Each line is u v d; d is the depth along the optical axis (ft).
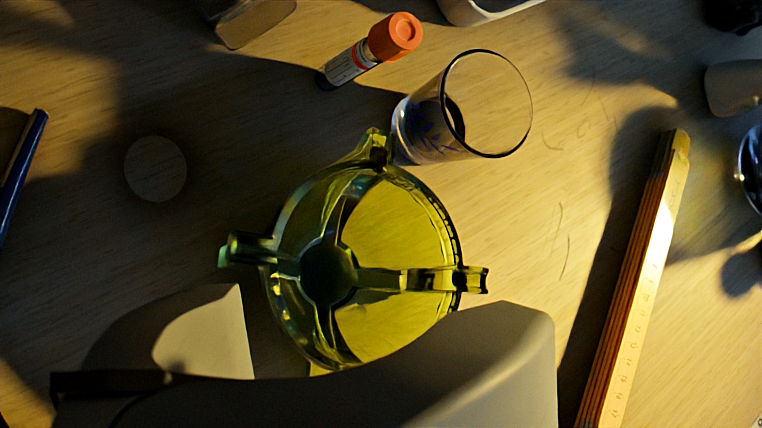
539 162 1.380
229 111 0.981
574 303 1.335
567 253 1.361
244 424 0.378
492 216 1.265
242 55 1.019
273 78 1.046
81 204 0.786
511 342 0.538
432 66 1.268
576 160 1.450
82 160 0.803
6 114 0.734
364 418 0.403
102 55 0.861
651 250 1.434
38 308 0.694
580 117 1.493
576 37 1.555
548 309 1.288
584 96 1.520
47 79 0.792
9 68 0.752
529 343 0.551
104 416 0.349
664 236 1.473
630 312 1.343
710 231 1.684
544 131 1.412
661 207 1.493
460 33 1.334
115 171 0.832
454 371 0.471
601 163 1.497
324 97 1.100
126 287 0.798
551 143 1.416
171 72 0.931
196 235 0.892
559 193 1.392
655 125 1.655
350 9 1.180
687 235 1.622
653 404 1.394
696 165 1.719
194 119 0.938
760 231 1.827
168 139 0.902
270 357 0.912
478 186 1.263
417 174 1.182
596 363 1.311
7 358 0.625
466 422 0.442
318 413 0.402
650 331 1.451
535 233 1.321
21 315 0.670
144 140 0.876
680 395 1.455
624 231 1.486
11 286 0.672
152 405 0.376
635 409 1.357
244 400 0.404
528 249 1.299
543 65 1.462
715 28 1.921
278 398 0.413
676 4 1.852
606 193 1.482
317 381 0.439
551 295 1.303
